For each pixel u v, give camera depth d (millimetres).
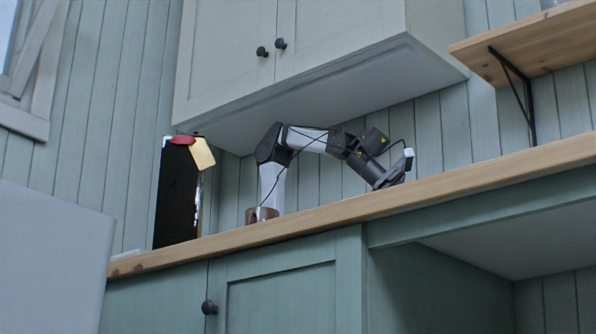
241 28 2477
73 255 1487
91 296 1500
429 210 1435
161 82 2710
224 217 2748
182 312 1770
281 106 2412
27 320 1383
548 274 1890
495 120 2134
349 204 1504
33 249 1422
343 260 1509
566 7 1786
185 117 2517
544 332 1857
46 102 2300
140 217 2501
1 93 2345
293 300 1573
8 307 1358
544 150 1262
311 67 2198
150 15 2740
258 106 2386
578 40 1900
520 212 1309
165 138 2123
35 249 1425
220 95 2431
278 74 2280
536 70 2049
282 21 2341
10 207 1400
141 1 2722
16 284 1380
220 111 2449
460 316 1708
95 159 2417
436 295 1652
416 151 2291
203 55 2568
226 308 1684
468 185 1341
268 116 2477
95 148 2427
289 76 2247
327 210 1537
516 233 1587
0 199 1387
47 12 2251
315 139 2124
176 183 2068
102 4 2579
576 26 1842
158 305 1833
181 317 1767
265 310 1614
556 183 1279
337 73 2196
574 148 1226
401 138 2335
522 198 1314
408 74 2214
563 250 1700
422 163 2257
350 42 2126
